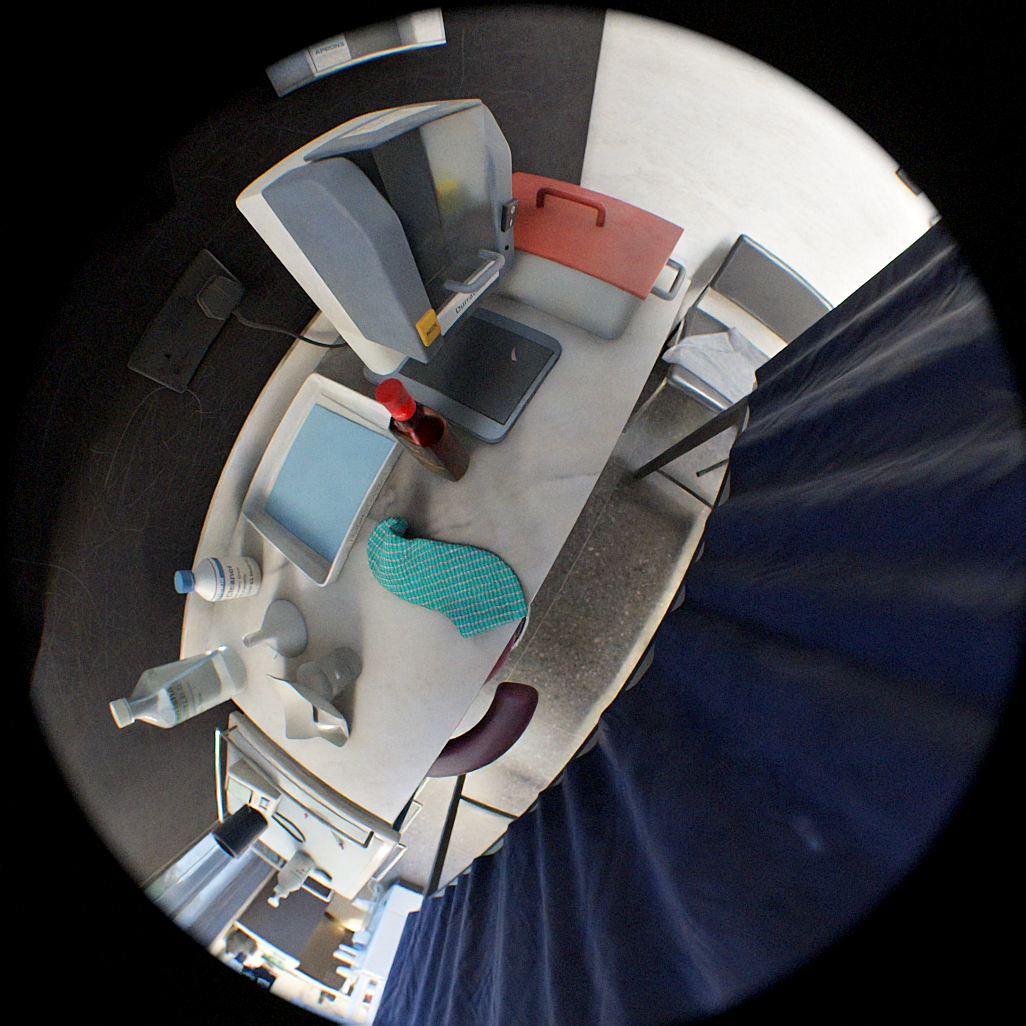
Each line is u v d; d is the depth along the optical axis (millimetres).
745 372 776
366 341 262
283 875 225
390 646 335
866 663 107
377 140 51
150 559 199
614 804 268
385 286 138
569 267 258
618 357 358
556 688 1202
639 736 300
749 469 380
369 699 330
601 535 1243
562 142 370
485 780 1169
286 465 344
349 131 53
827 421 219
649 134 314
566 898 175
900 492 108
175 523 233
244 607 337
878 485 132
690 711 273
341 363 360
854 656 120
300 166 58
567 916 148
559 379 355
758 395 406
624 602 1225
